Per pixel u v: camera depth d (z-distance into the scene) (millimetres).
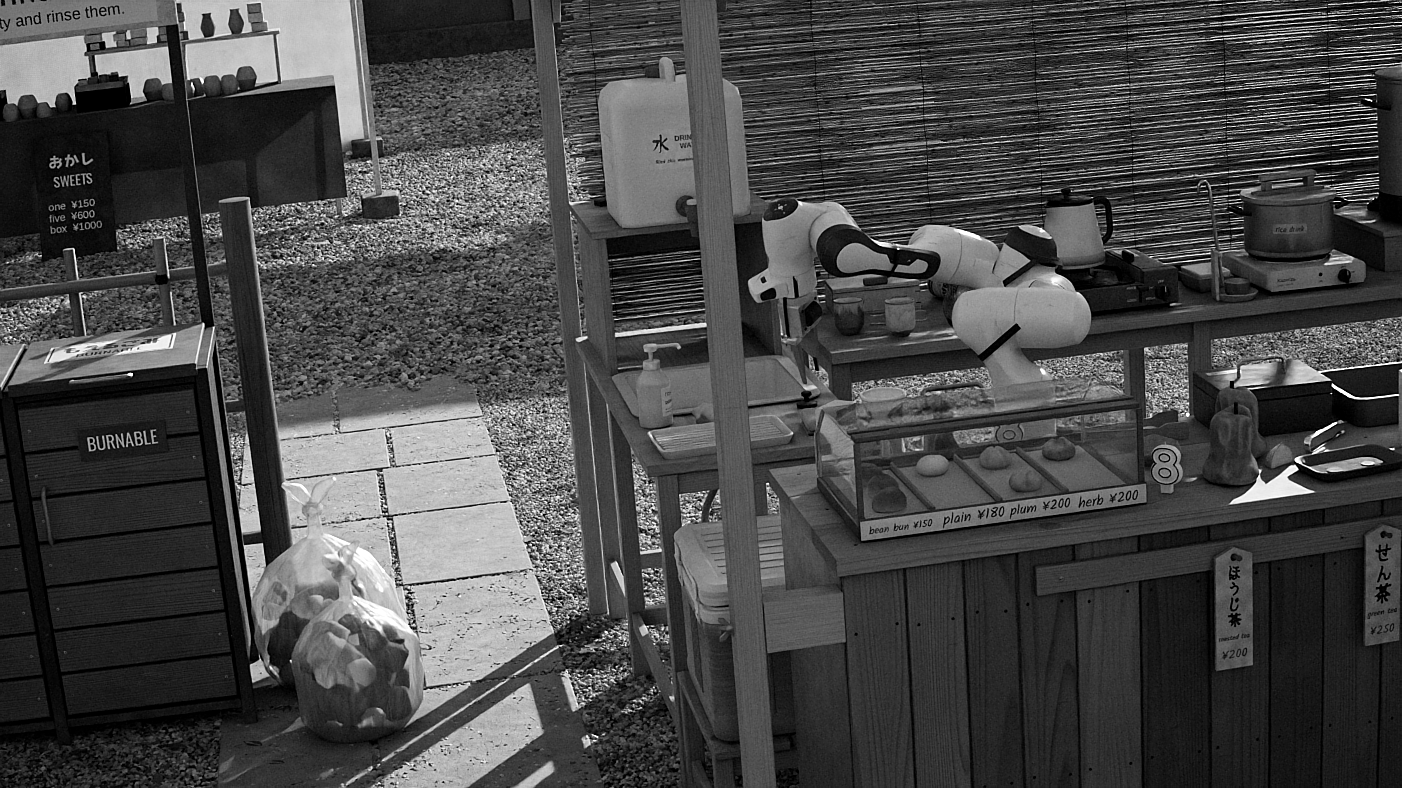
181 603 5141
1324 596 3566
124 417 5019
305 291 10226
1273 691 3588
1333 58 5782
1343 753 3641
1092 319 5289
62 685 5258
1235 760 3606
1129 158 5752
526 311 9424
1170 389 7488
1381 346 7835
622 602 5500
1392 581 3553
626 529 5270
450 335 9121
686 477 4498
